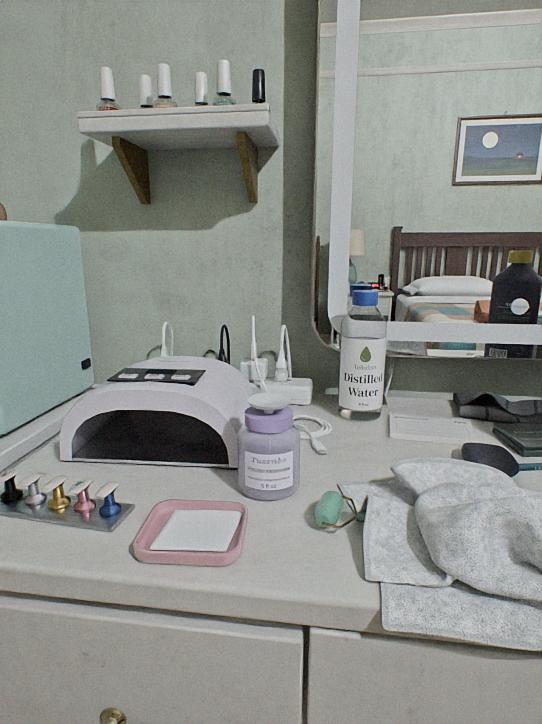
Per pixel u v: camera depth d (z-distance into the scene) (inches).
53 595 13.68
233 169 27.88
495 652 12.04
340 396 25.06
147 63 27.09
